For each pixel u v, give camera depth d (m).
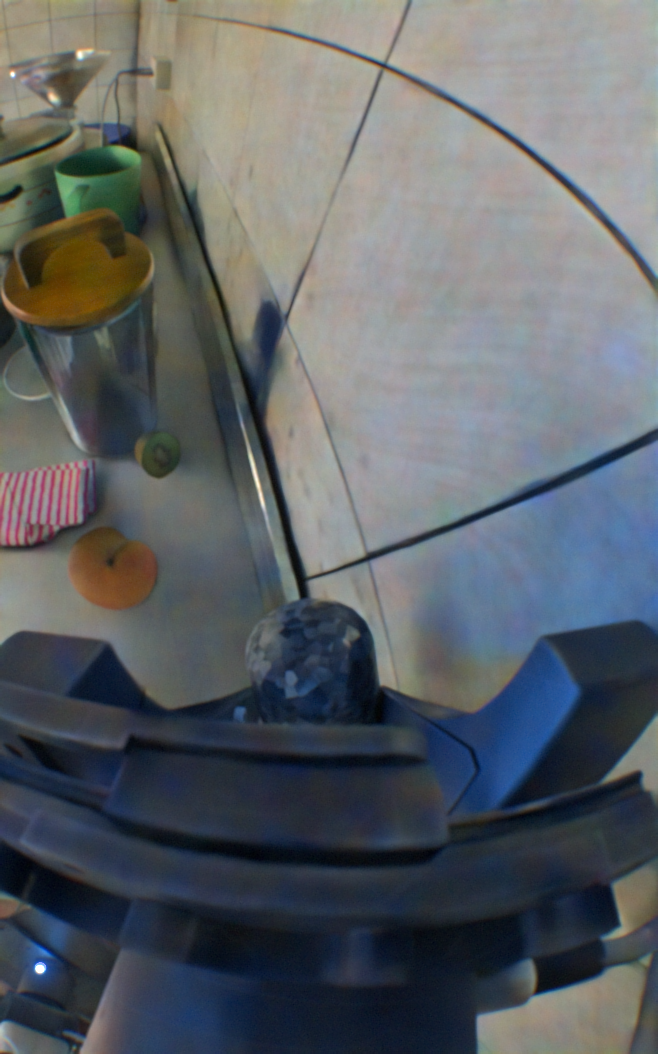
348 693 0.098
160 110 0.595
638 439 0.062
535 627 0.105
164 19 0.352
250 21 0.140
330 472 0.253
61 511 0.392
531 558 0.105
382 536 0.202
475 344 0.112
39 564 0.384
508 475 0.111
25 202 0.419
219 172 0.330
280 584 0.328
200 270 0.428
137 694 0.054
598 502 0.077
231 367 0.384
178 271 0.542
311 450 0.277
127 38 0.735
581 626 0.085
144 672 0.368
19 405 0.435
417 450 0.160
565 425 0.084
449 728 0.059
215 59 0.230
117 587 0.320
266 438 0.376
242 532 0.427
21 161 0.354
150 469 0.404
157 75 0.417
